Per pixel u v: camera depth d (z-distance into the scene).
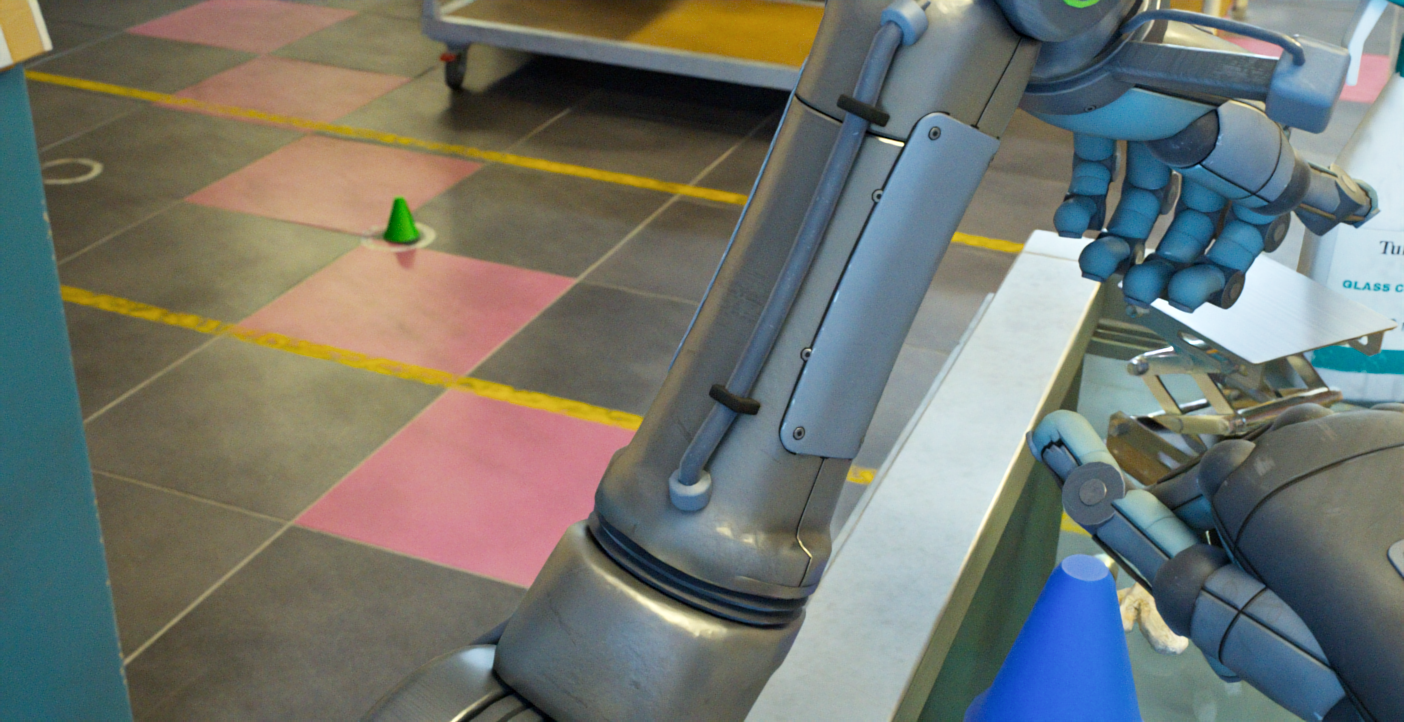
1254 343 0.799
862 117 0.453
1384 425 0.449
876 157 0.463
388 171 3.889
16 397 1.548
